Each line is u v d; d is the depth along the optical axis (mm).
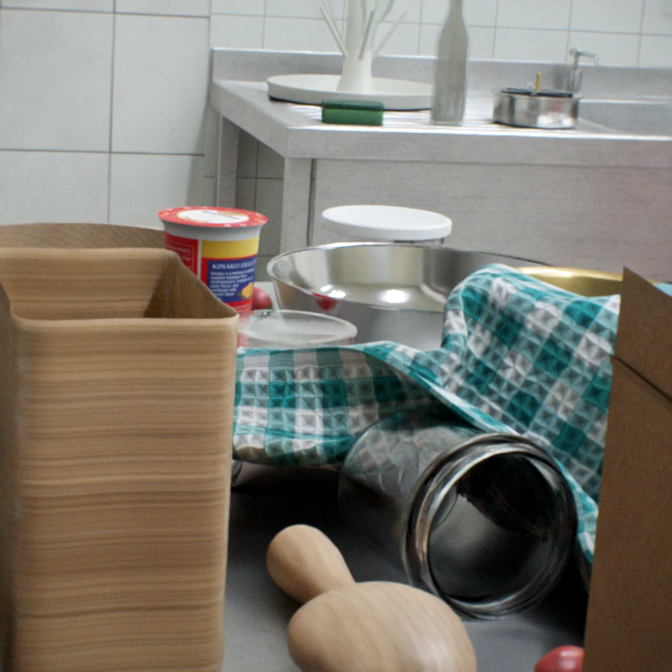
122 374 628
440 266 1289
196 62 3121
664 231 2706
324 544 752
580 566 753
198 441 641
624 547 567
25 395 620
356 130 2538
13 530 635
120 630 654
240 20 3117
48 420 622
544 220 2652
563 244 2670
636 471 558
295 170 2553
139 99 3112
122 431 634
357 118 2607
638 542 554
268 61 3134
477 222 2627
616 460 577
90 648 651
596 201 2666
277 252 3244
